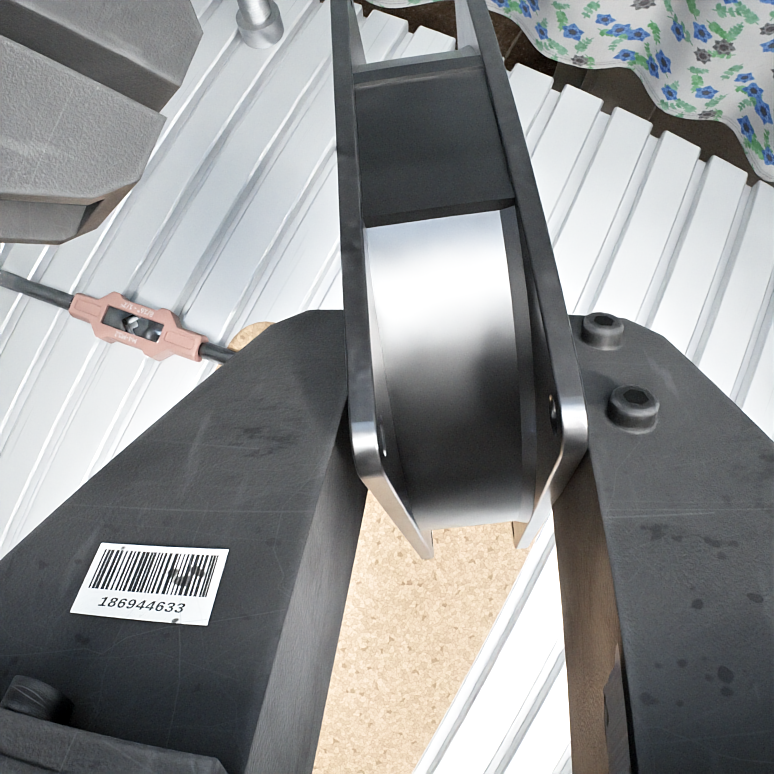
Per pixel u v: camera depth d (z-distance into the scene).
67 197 0.070
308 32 0.399
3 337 0.380
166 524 0.063
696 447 0.068
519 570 0.332
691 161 0.370
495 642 0.342
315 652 0.065
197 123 0.391
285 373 0.084
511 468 0.090
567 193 0.383
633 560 0.056
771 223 0.361
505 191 0.076
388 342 0.081
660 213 0.365
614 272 0.361
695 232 0.362
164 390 0.363
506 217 0.078
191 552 0.059
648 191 0.368
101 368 0.367
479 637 0.327
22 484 0.358
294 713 0.056
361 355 0.070
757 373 0.346
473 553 0.335
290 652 0.055
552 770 0.316
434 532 0.338
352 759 0.319
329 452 0.071
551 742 0.319
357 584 0.335
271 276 0.371
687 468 0.065
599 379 0.080
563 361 0.066
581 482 0.072
